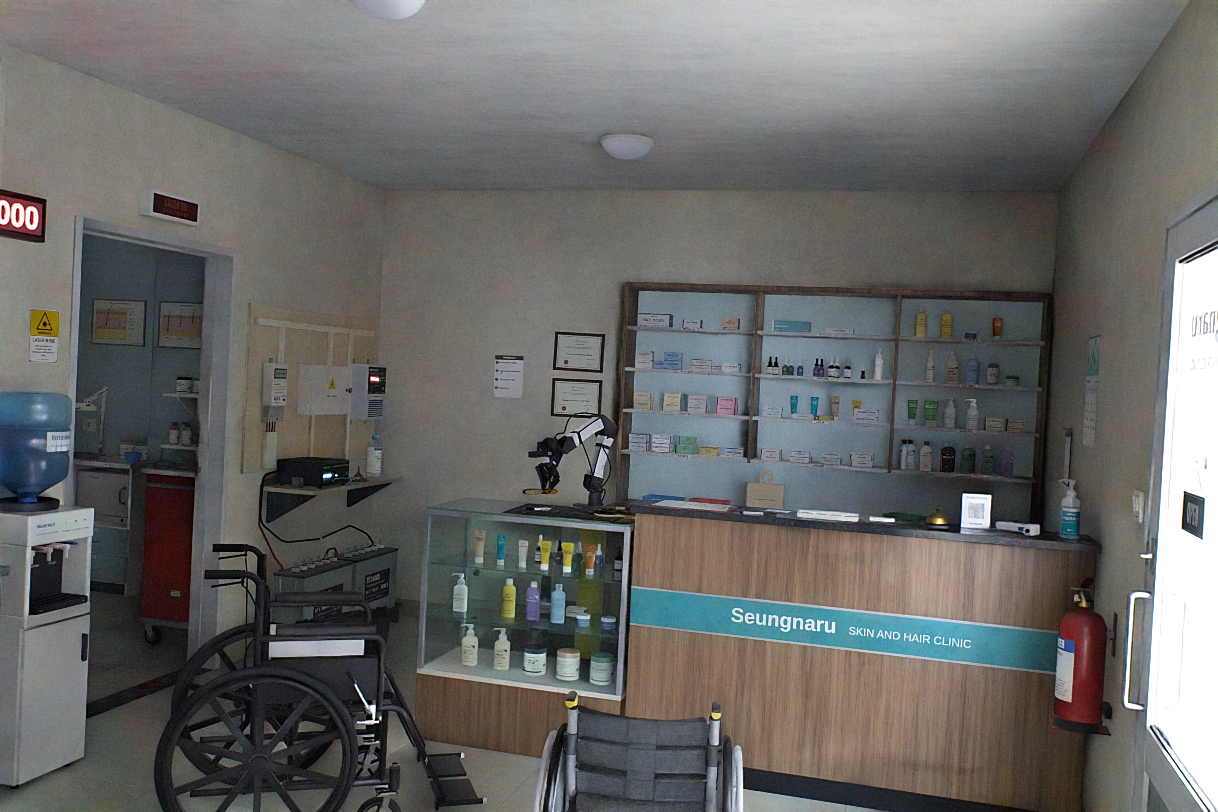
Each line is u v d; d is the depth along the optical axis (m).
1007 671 3.887
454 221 6.702
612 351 6.423
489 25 3.491
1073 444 4.668
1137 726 3.084
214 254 5.284
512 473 6.603
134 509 6.921
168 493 5.734
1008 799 3.888
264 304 5.639
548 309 6.534
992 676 3.901
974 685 3.918
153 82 4.447
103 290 7.432
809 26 3.340
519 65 3.926
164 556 5.743
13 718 3.773
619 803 2.904
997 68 3.665
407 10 3.163
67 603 3.922
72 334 4.366
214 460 5.387
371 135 5.248
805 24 3.323
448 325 6.717
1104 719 3.597
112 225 4.546
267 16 3.518
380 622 4.805
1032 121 4.336
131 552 6.917
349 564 6.015
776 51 3.605
